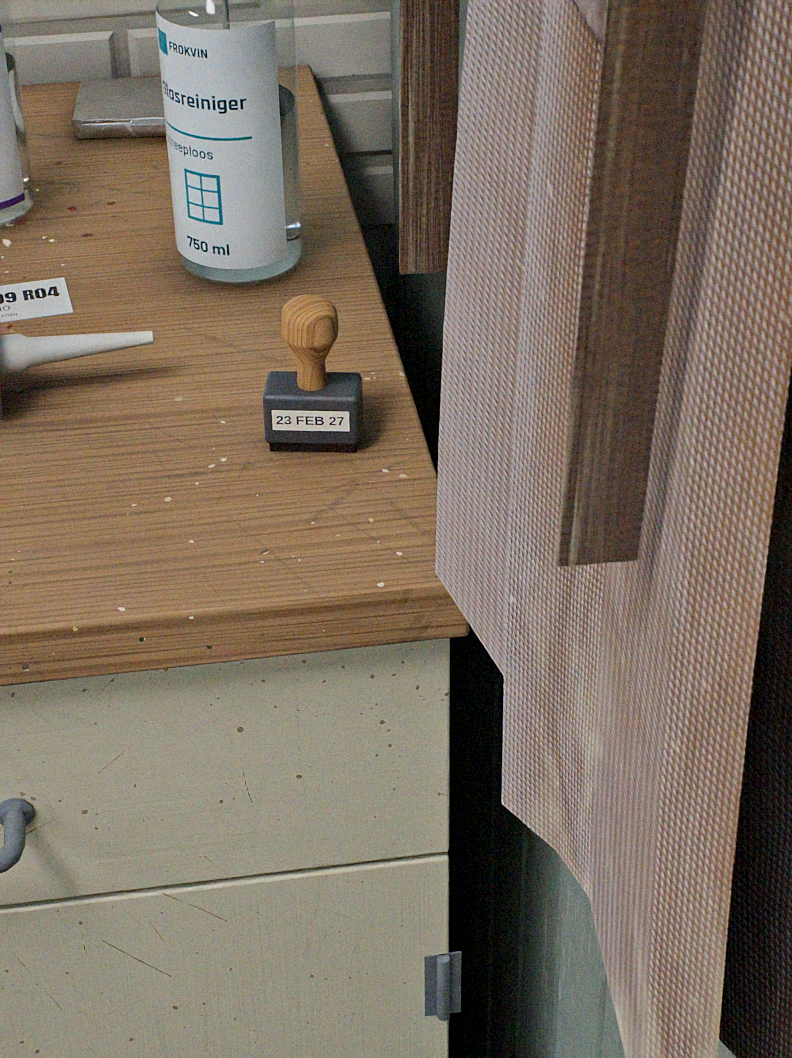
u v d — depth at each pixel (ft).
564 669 1.866
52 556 3.091
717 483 1.385
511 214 1.993
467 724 4.633
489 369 2.142
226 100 3.565
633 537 1.499
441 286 4.340
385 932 3.524
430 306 4.544
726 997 1.760
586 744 1.867
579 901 3.454
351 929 3.506
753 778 1.654
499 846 4.320
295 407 3.264
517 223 1.981
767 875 1.666
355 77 4.816
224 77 3.539
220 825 3.308
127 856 3.316
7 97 3.893
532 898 3.960
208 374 3.546
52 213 4.095
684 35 1.239
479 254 2.109
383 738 3.250
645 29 1.232
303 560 3.073
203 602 2.987
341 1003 3.617
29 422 3.420
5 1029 3.518
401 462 3.299
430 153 2.175
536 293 1.718
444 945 3.568
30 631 2.948
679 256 1.426
